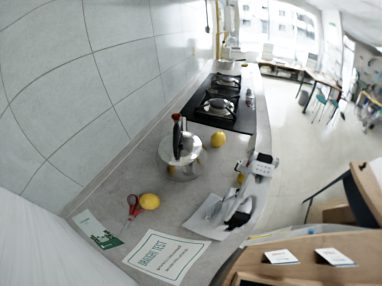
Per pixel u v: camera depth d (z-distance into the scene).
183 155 0.338
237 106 0.665
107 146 0.394
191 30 0.843
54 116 0.223
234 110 0.668
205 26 1.116
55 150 0.218
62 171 0.225
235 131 0.540
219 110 0.669
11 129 0.076
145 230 0.198
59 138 0.234
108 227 0.177
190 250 0.103
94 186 0.325
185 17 0.726
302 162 0.807
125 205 0.284
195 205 0.284
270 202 0.595
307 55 2.035
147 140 0.557
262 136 0.484
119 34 0.360
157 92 0.624
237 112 0.621
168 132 0.593
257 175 0.177
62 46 0.213
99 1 0.253
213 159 0.435
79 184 0.272
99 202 0.275
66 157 0.248
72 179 0.251
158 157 0.373
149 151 0.501
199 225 0.207
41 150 0.173
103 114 0.369
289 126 1.367
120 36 0.366
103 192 0.319
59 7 0.155
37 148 0.162
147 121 0.592
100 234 0.121
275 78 2.788
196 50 0.997
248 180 0.161
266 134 0.487
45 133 0.195
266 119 0.572
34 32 0.121
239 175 0.319
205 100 0.790
